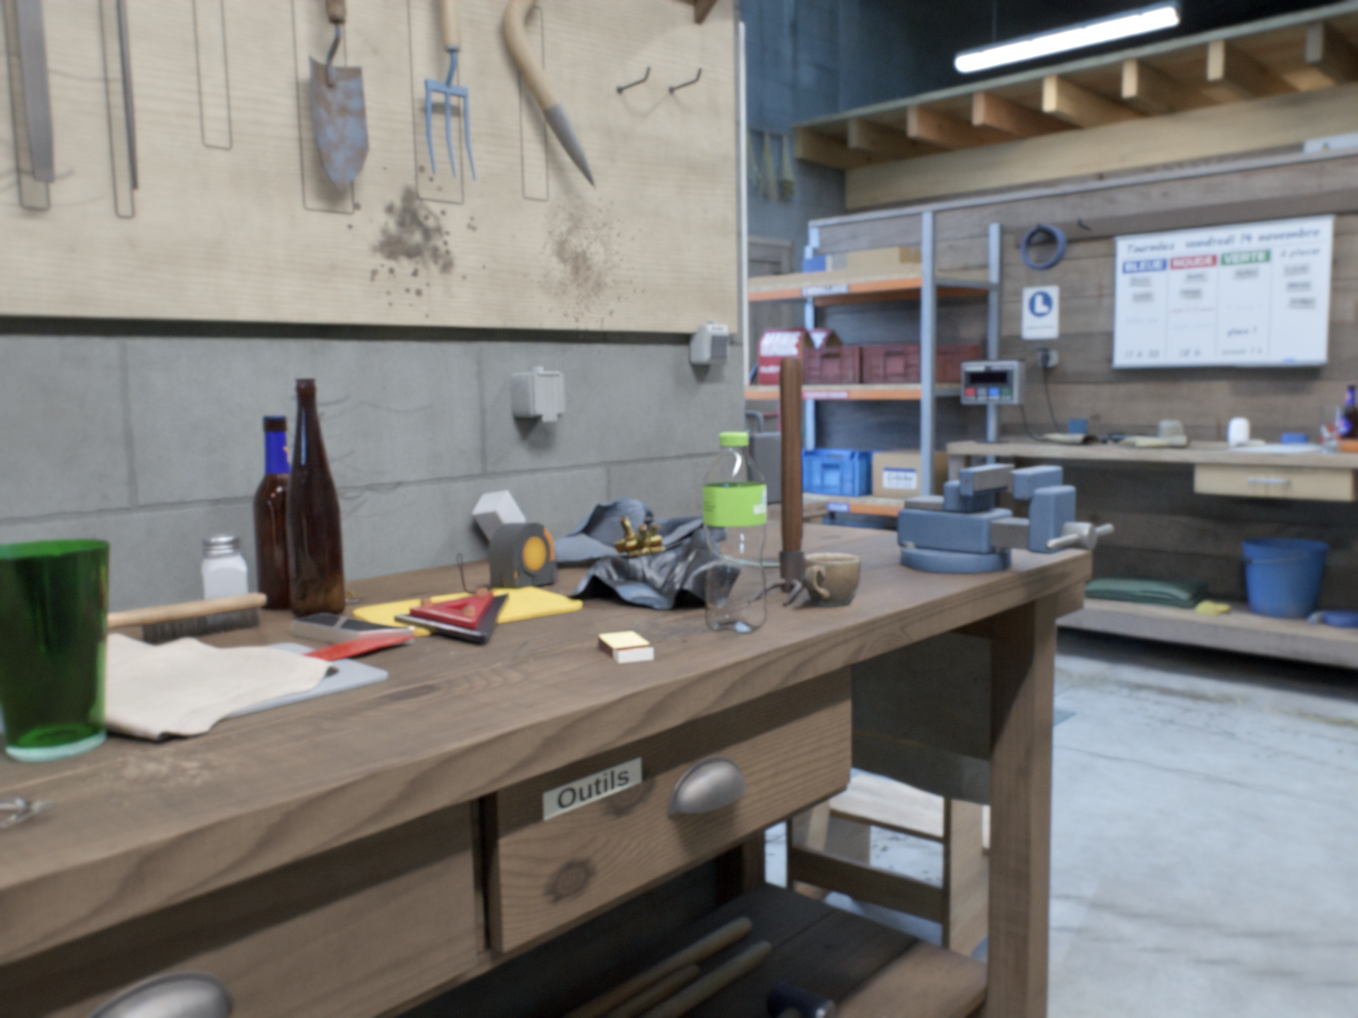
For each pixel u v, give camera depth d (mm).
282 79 1340
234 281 1312
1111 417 4650
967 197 7679
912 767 1967
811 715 1143
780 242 7817
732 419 2035
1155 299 4436
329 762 760
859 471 4879
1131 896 2386
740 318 2033
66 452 1211
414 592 1376
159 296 1250
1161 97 6520
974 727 1756
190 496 1313
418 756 769
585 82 1692
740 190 2010
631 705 919
